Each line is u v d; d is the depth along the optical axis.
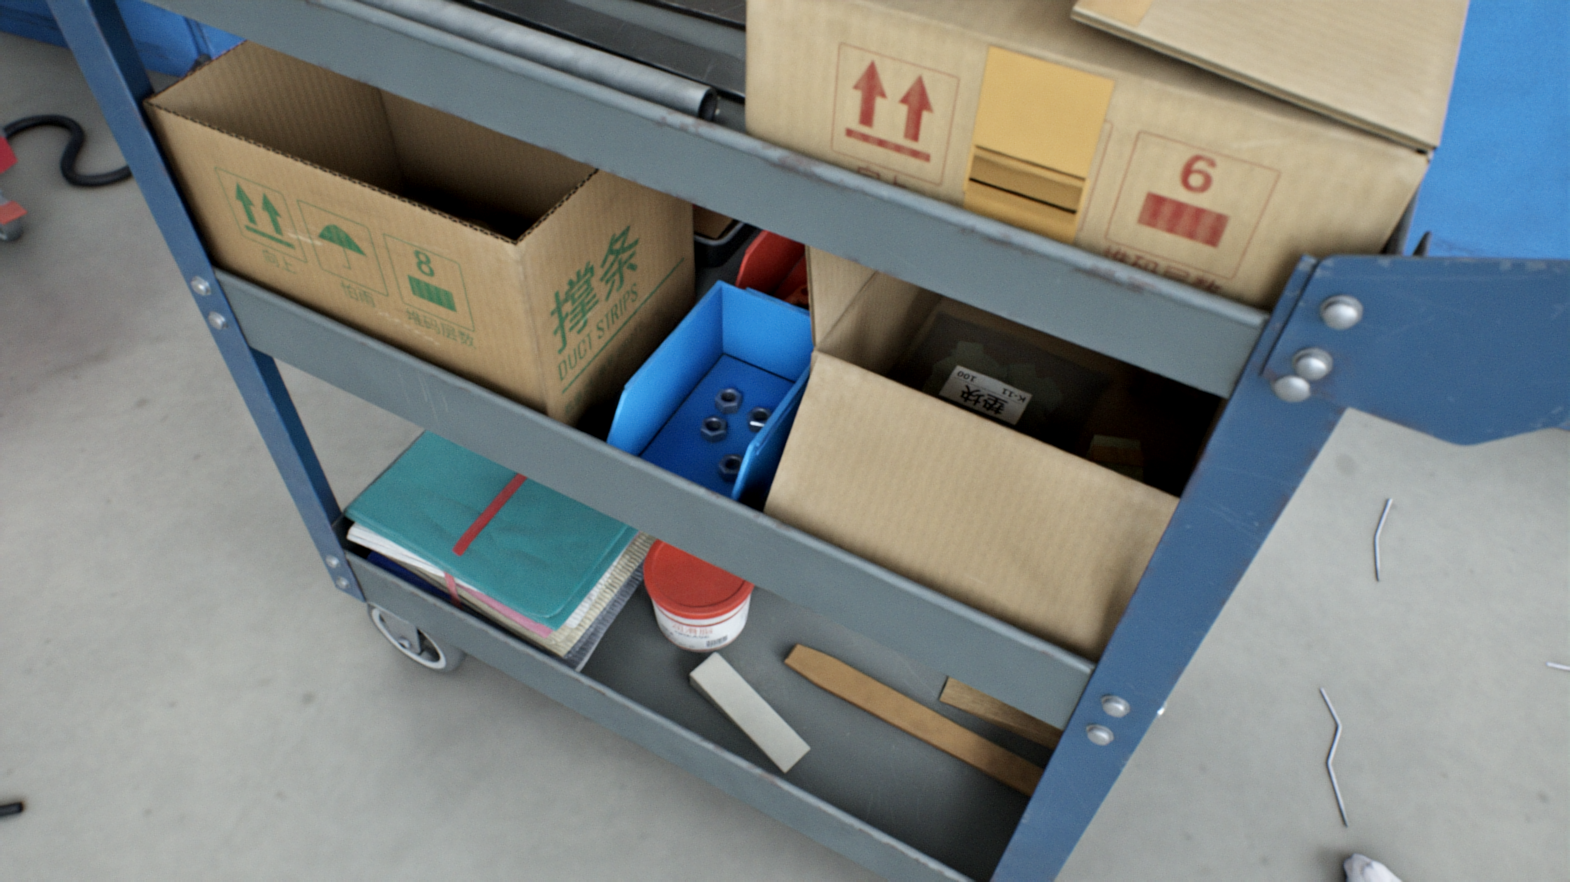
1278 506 0.472
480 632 1.046
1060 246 0.440
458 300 0.709
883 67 0.439
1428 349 0.388
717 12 0.626
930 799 1.018
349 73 0.582
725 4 0.632
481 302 0.698
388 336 0.780
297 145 0.855
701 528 0.721
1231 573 0.512
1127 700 0.617
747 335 0.842
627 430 0.766
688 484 0.692
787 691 1.085
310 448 1.032
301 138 0.856
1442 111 0.378
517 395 0.754
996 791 1.025
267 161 0.704
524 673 1.063
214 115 0.777
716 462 0.796
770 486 0.784
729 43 0.614
